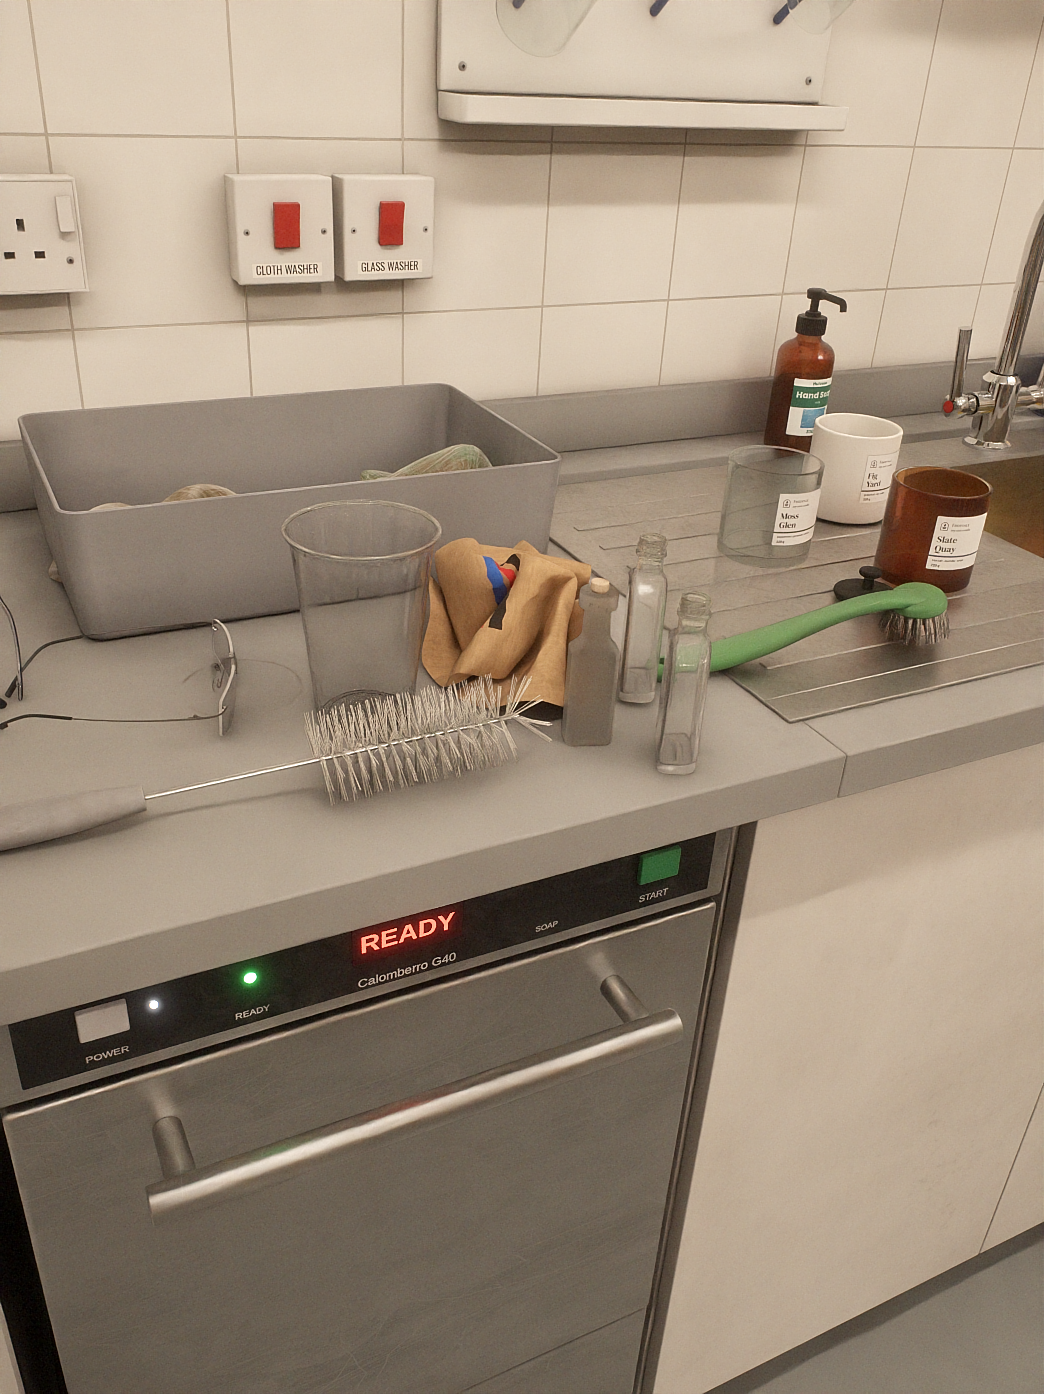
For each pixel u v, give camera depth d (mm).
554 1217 916
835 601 954
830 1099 1032
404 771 711
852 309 1362
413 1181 817
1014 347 1292
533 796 695
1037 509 1380
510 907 731
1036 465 1343
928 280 1392
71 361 1015
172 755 714
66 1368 749
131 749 717
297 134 1011
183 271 1021
